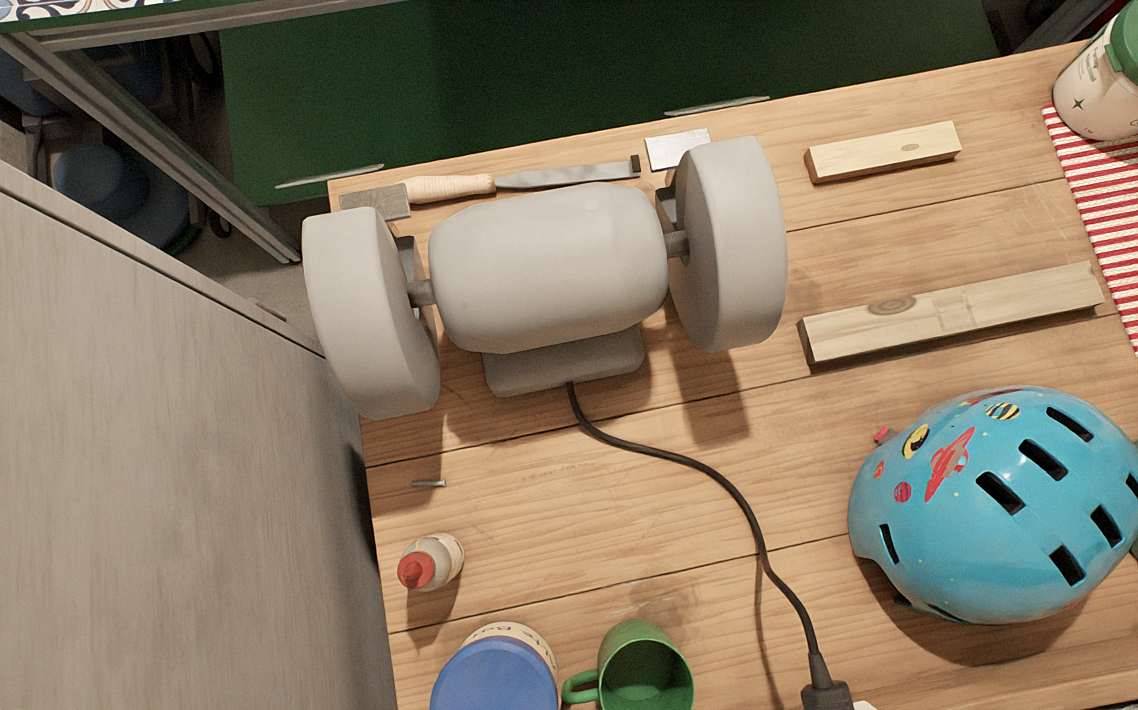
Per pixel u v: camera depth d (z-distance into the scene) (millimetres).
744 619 586
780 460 617
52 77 864
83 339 329
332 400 677
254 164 1380
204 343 444
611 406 627
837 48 1451
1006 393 549
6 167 307
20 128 1607
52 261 320
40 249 314
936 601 519
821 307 650
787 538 602
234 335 489
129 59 1349
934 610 532
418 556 496
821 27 1462
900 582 539
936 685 554
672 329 644
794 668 578
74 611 291
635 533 602
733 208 436
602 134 688
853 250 663
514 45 1446
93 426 324
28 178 319
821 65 1441
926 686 556
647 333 642
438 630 582
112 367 346
